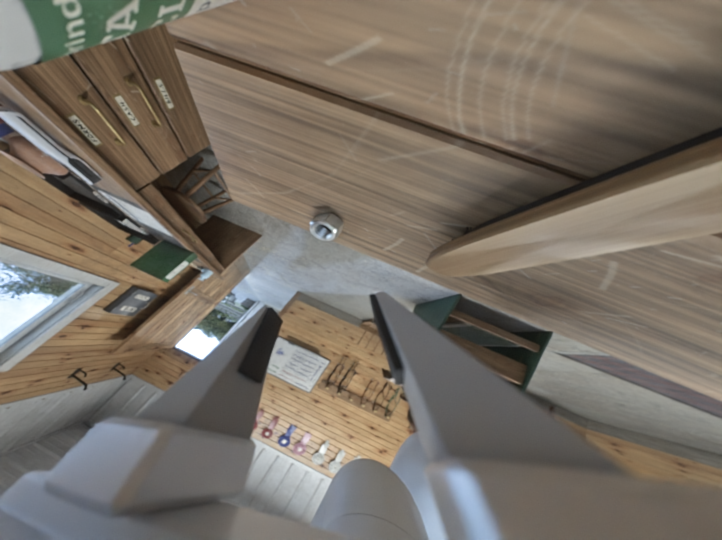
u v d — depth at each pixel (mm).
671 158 58
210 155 1180
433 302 1599
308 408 2677
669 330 133
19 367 1375
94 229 1204
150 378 2666
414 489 208
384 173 118
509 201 103
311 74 90
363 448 2558
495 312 1408
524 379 1267
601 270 116
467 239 109
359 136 105
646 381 1389
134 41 504
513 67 66
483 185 102
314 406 2690
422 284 1481
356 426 2642
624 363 1308
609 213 69
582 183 81
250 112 119
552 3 54
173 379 2682
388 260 198
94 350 1845
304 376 2807
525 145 82
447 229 135
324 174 137
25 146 558
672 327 130
